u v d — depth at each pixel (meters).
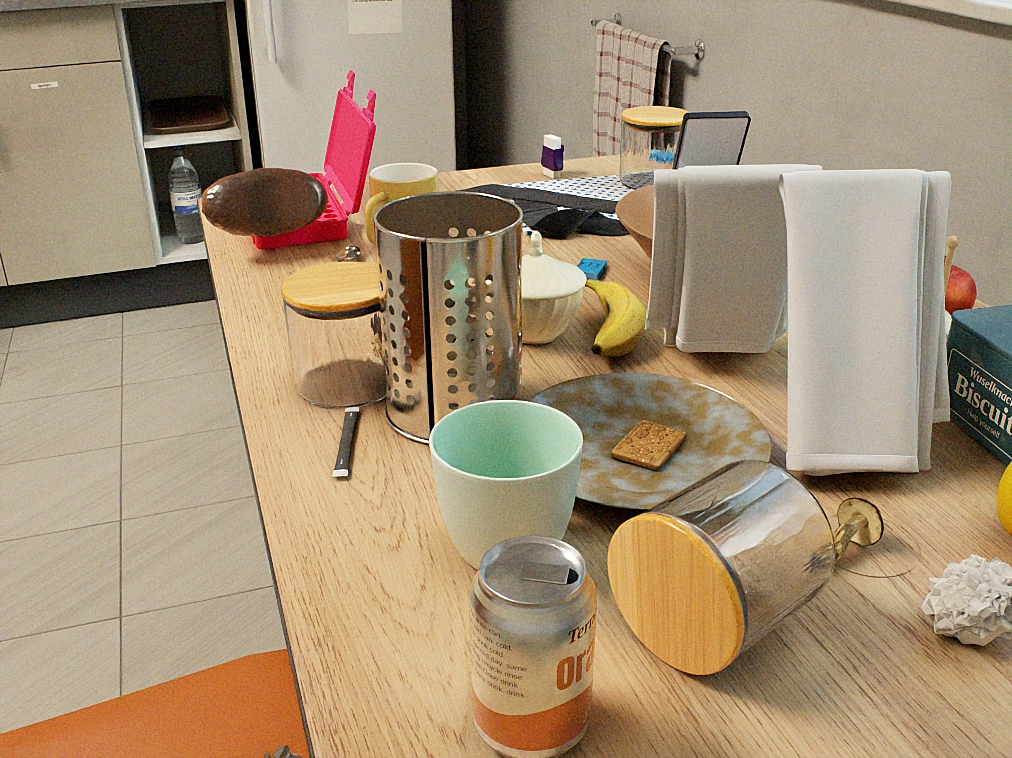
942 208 0.755
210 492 2.065
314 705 0.572
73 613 1.732
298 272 0.893
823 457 0.750
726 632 0.549
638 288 1.117
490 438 0.711
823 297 0.751
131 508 2.015
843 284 0.754
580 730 0.529
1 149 2.524
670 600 0.578
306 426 0.854
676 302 0.909
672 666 0.596
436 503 0.752
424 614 0.642
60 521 1.975
